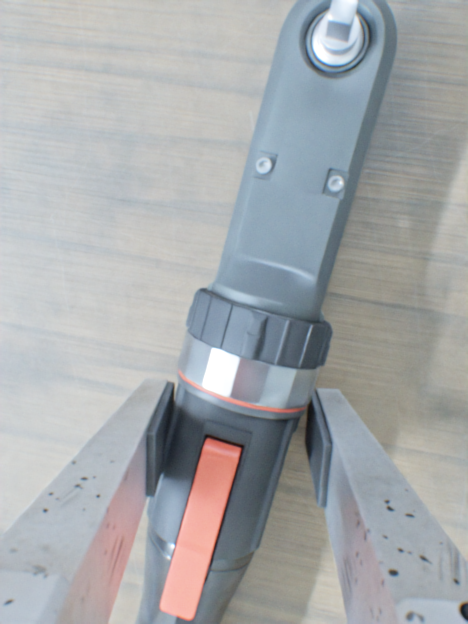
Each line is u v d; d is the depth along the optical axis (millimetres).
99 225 159
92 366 164
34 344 166
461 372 150
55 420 168
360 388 154
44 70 157
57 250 162
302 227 126
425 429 153
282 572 163
